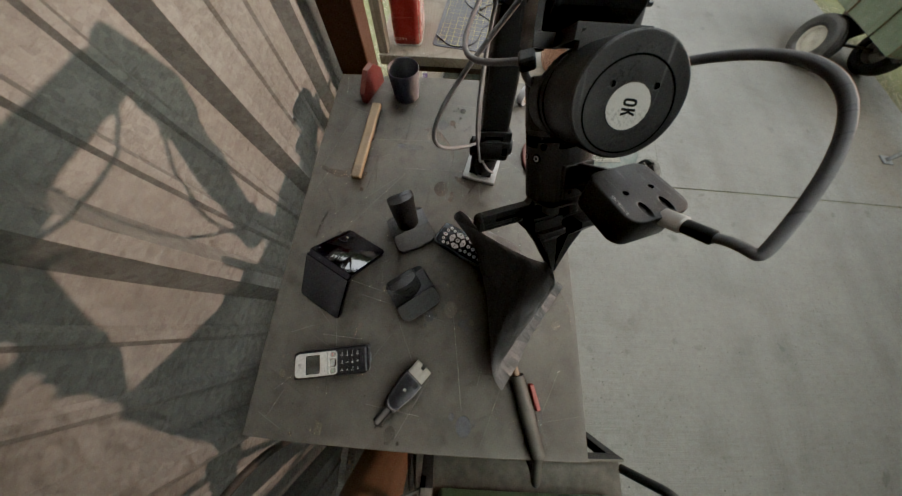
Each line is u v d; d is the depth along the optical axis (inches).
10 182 7.68
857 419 45.25
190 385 15.23
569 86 5.04
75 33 9.04
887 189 65.19
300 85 25.08
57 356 9.28
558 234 9.01
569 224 9.78
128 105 11.36
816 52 74.75
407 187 23.75
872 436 44.12
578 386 18.14
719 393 47.13
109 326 11.11
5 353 7.81
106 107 10.52
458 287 20.55
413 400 17.67
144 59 11.81
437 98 27.81
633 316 52.19
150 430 12.96
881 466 42.26
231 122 17.45
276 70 21.65
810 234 59.63
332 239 19.85
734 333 51.15
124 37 10.85
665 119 5.09
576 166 7.89
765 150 68.75
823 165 3.73
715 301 53.49
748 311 52.79
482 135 18.29
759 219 60.83
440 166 24.64
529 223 9.20
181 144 14.14
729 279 55.27
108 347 11.09
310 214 22.61
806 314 52.64
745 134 70.65
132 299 12.10
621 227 5.93
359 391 17.79
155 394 13.11
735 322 51.94
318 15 27.39
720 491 41.51
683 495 41.37
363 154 23.76
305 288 19.47
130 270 11.51
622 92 4.84
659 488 19.50
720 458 43.30
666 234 58.92
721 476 42.31
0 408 7.61
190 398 15.41
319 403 17.46
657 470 42.72
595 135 5.28
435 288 20.49
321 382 17.94
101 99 10.31
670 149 67.92
